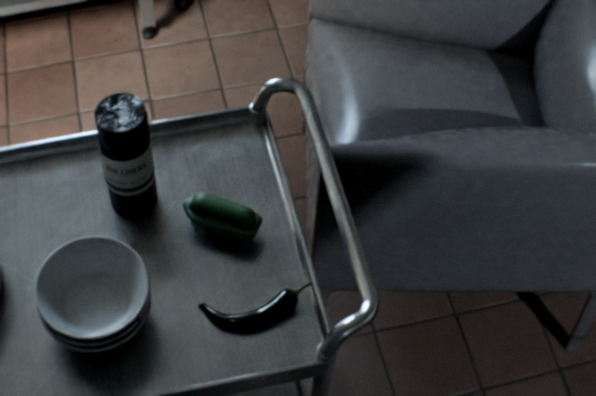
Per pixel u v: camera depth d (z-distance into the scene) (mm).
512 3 2013
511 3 2013
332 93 2038
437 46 2115
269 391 1579
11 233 1324
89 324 1192
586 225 1744
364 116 1967
